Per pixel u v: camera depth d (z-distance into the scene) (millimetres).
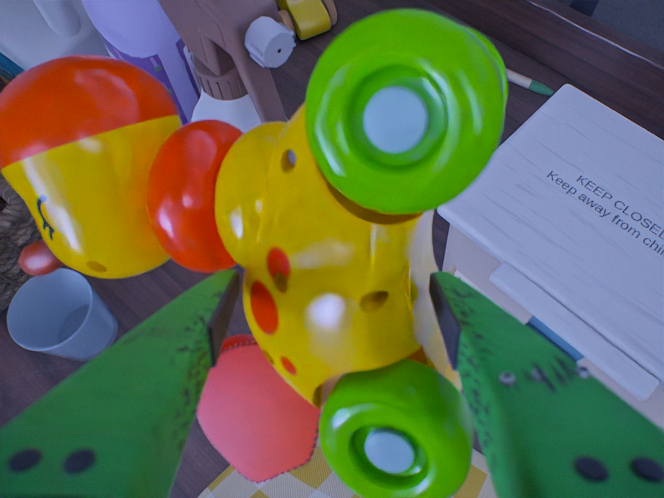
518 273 293
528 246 298
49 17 405
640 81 477
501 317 122
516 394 92
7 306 455
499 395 93
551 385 95
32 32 416
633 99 495
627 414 87
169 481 92
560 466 76
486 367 102
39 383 424
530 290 288
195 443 396
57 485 73
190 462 390
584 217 304
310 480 379
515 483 82
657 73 460
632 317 277
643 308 279
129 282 459
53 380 424
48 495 72
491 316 123
